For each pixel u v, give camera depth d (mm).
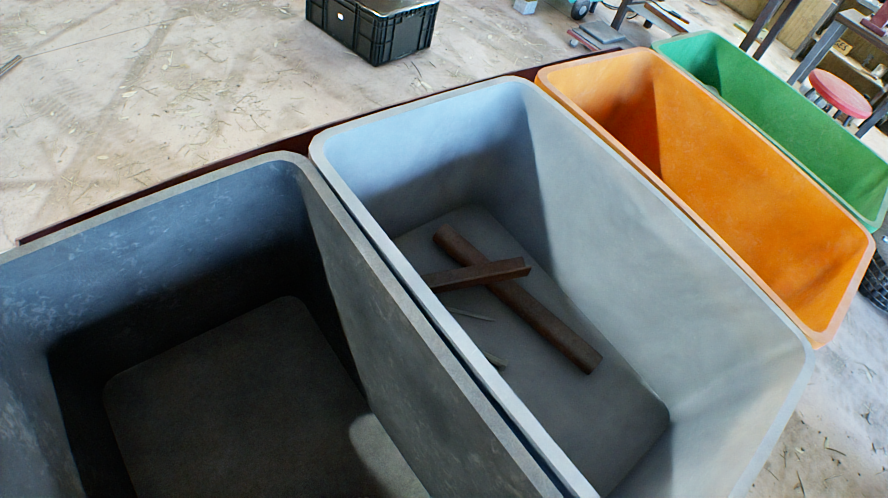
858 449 1359
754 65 724
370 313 340
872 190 615
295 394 428
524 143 523
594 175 464
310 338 465
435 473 359
